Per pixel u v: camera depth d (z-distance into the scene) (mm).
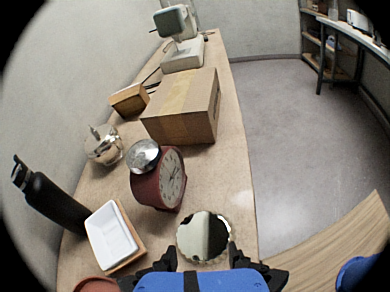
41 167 288
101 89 556
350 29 679
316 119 1359
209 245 226
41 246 216
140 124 498
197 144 390
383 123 998
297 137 1292
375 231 242
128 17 711
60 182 346
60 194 234
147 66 865
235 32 2069
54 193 217
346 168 973
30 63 228
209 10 1837
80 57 428
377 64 853
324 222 807
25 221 196
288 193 1022
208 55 751
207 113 319
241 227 250
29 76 236
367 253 216
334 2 782
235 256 146
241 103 1737
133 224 293
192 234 243
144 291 84
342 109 1348
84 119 468
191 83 400
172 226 278
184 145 397
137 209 314
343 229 308
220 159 349
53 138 338
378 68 860
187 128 356
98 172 409
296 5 1551
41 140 296
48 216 201
